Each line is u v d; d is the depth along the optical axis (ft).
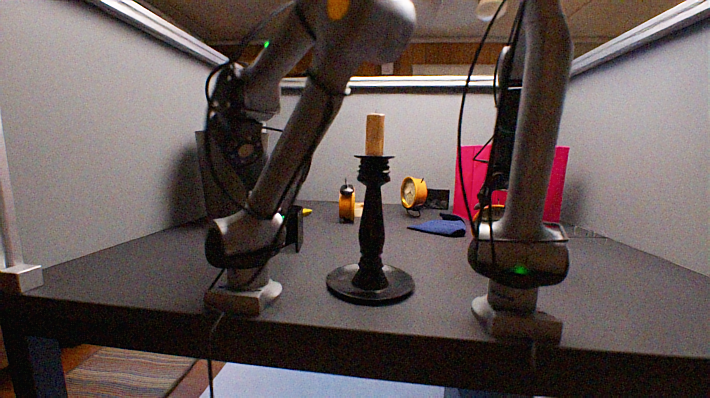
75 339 1.568
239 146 1.424
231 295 1.409
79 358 5.178
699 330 1.329
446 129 4.529
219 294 1.418
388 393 3.645
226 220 1.414
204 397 3.510
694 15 2.019
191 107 3.231
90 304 1.477
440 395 3.626
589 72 3.326
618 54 2.840
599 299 1.627
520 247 1.273
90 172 2.151
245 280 1.476
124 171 2.436
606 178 3.007
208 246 1.380
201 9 8.831
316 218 3.576
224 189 0.933
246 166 1.576
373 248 1.677
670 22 2.193
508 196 1.280
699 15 2.049
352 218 3.359
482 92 4.383
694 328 1.345
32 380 1.660
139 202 2.600
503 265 1.327
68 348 5.430
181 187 3.130
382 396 3.597
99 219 2.236
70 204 2.020
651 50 2.507
